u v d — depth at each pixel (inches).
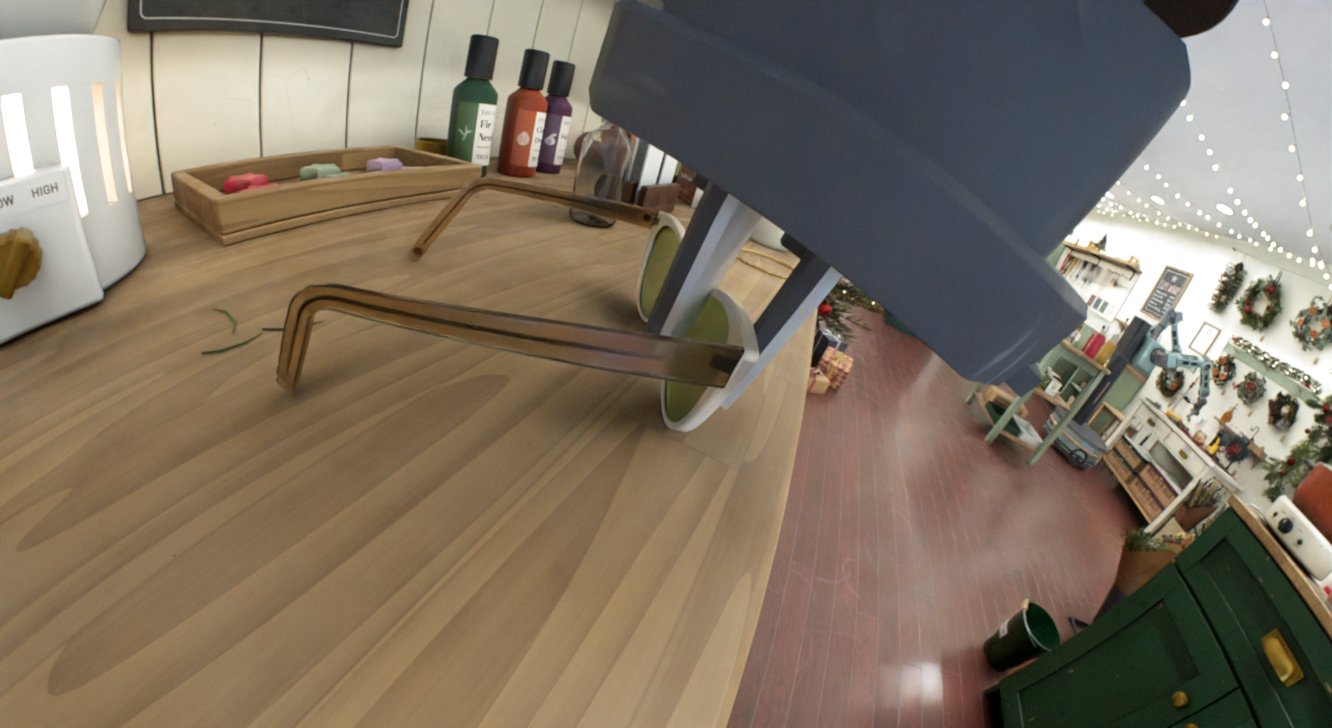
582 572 3.20
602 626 2.85
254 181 7.39
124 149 3.35
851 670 32.98
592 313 7.19
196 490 2.35
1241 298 55.24
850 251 2.47
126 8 3.41
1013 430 81.13
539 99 14.80
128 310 3.46
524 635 2.61
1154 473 68.72
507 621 2.66
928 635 37.52
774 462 5.10
